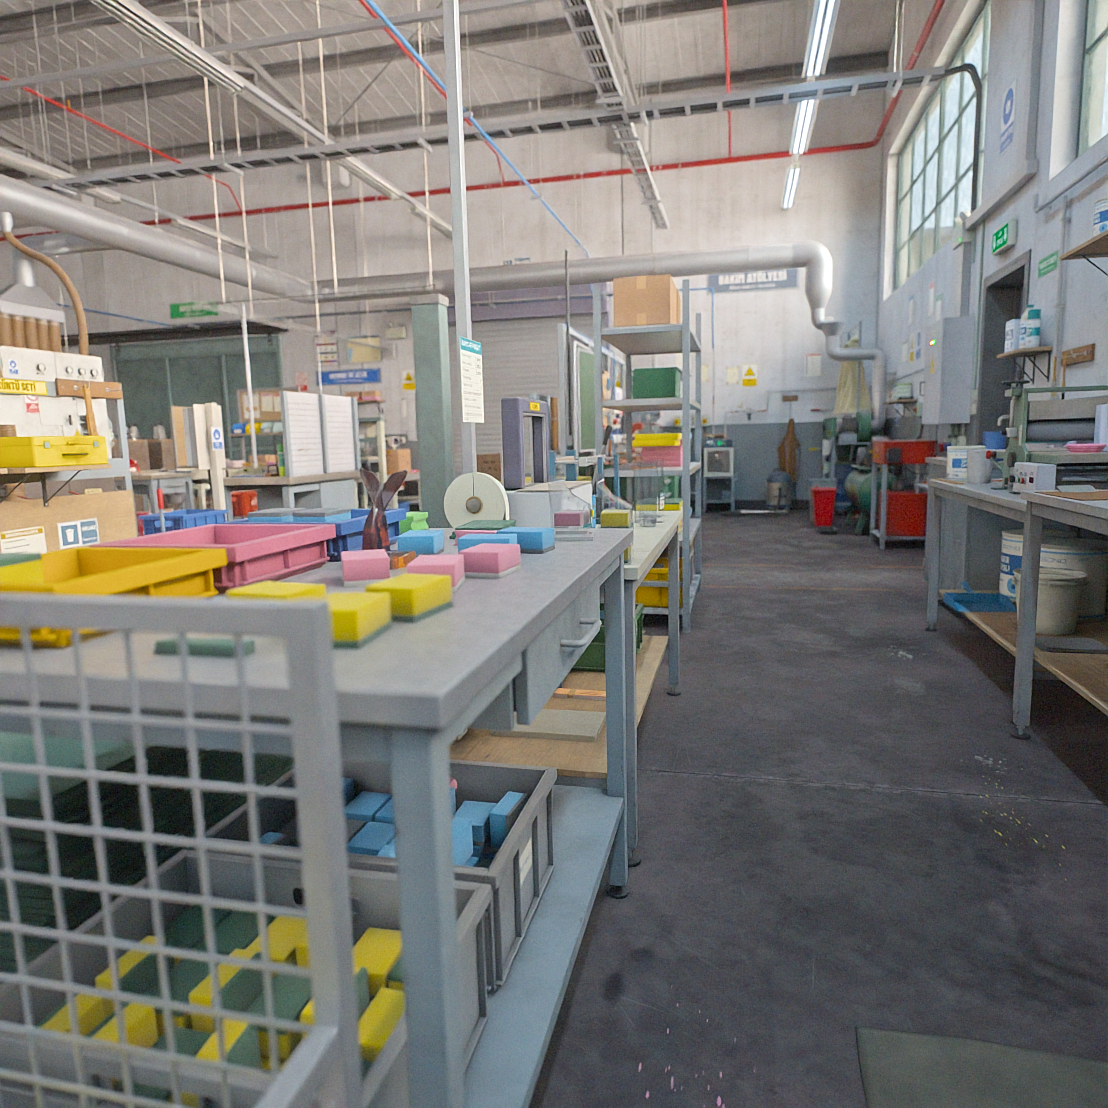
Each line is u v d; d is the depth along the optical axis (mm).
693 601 4613
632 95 10191
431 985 704
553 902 1389
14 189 6192
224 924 1128
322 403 5454
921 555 6652
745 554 6964
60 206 6607
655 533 2460
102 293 12976
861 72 9896
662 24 9144
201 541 1325
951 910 1746
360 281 10273
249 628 574
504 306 11172
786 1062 1337
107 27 9214
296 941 1085
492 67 10002
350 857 1175
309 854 588
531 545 1400
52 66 9987
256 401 9691
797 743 2706
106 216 7099
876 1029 1402
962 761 2524
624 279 4112
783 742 2718
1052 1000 1465
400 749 676
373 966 1029
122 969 999
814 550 7091
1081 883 1836
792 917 1736
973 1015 1433
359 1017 970
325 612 574
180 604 585
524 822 1268
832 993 1498
